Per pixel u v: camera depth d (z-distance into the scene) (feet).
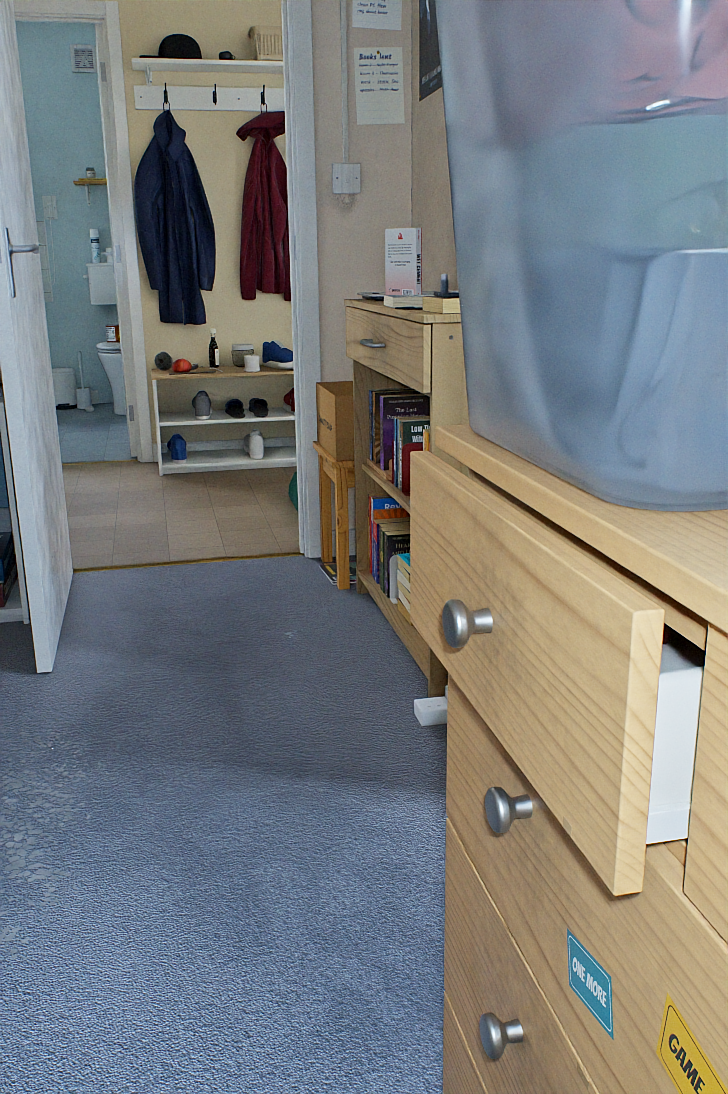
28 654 8.281
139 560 10.805
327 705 7.262
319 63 9.442
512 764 2.389
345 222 9.909
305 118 9.511
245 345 15.387
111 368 20.394
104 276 21.317
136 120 14.574
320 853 5.468
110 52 14.212
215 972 4.571
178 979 4.530
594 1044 2.021
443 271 9.129
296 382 10.382
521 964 2.434
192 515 12.651
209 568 10.492
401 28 9.510
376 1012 4.316
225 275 15.462
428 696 7.243
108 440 17.936
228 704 7.302
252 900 5.078
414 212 9.936
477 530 2.156
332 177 9.734
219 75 14.642
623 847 1.579
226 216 15.219
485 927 2.709
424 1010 4.323
